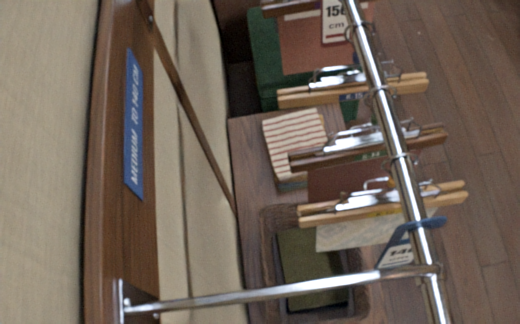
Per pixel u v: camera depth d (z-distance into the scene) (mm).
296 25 842
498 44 2046
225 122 1667
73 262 338
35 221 293
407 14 2180
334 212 592
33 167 302
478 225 1679
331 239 733
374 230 717
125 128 446
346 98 698
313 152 646
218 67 1727
